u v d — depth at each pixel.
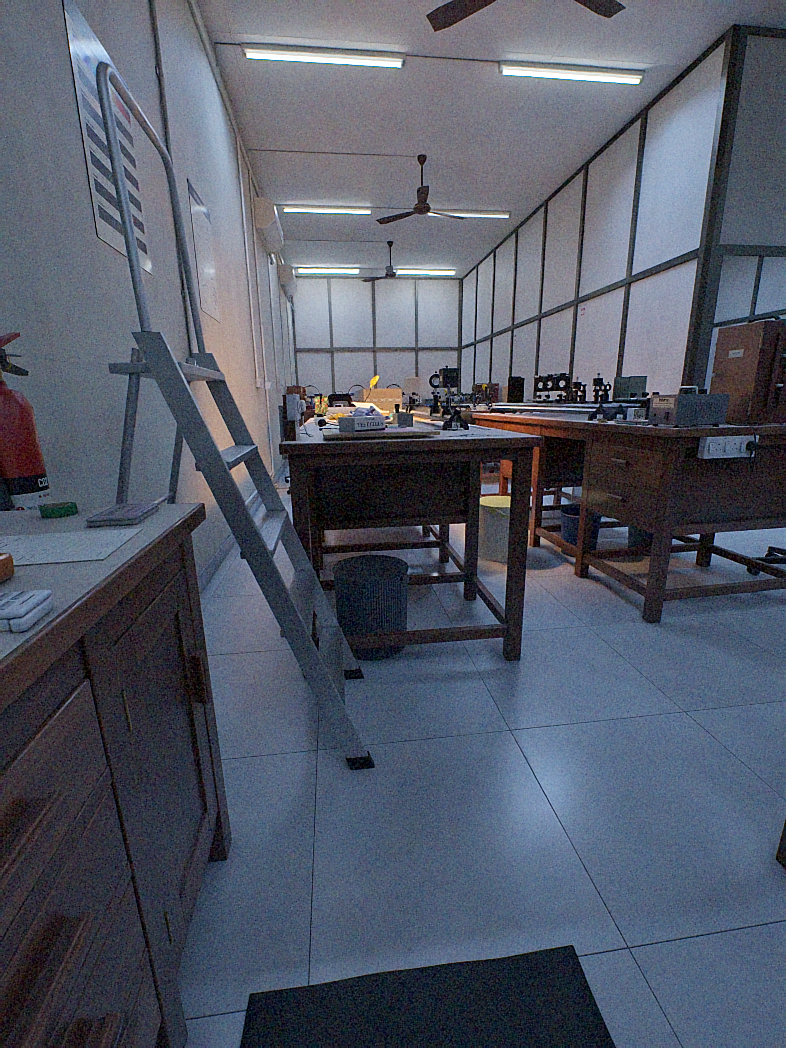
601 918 0.909
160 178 2.184
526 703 1.560
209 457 1.038
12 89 1.142
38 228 1.228
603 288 4.955
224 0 2.992
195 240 2.727
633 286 4.506
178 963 0.755
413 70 3.675
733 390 1.988
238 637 2.035
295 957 0.854
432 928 0.898
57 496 1.262
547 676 1.709
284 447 1.481
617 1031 0.744
